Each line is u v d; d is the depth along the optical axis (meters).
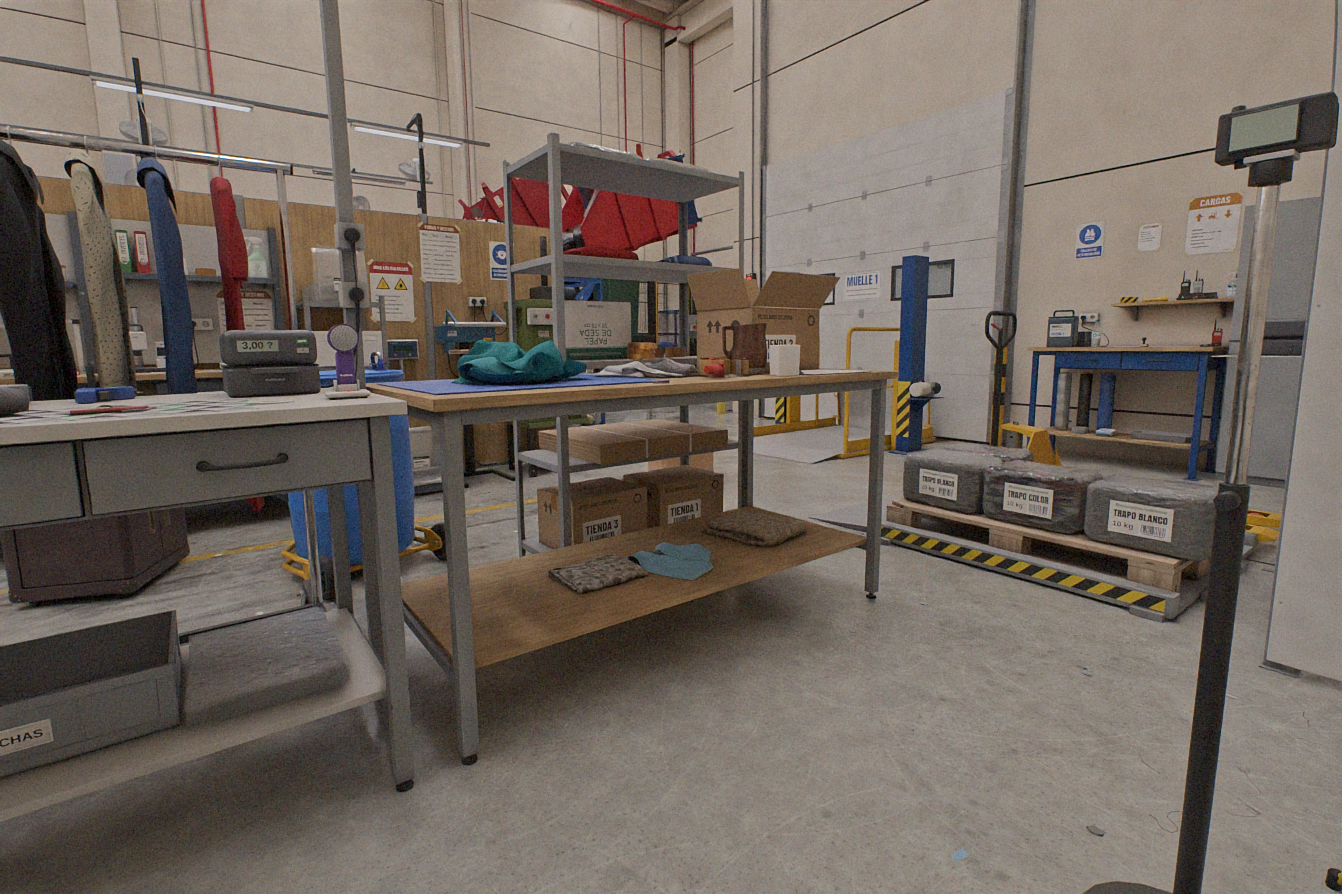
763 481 4.631
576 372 1.894
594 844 1.283
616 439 2.677
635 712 1.745
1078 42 5.248
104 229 1.627
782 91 7.819
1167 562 2.313
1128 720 1.670
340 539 1.866
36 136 1.656
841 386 2.226
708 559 2.264
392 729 1.420
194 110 11.268
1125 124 5.042
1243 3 4.419
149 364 3.807
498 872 1.219
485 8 14.069
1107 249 5.221
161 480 1.118
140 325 3.451
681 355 3.084
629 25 16.259
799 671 1.948
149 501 1.112
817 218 7.460
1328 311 1.743
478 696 1.836
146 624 1.520
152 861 1.262
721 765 1.519
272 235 4.053
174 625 1.463
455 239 4.802
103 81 7.016
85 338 3.580
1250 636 2.131
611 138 16.298
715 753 1.564
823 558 2.965
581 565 2.170
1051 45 5.409
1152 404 5.073
